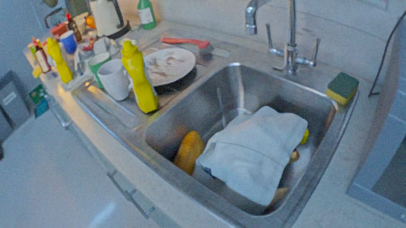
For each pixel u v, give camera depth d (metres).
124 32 1.068
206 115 0.760
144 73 0.573
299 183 0.426
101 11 0.969
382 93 0.427
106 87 0.664
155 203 0.448
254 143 0.584
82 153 1.811
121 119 0.648
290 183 0.611
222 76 0.755
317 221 0.364
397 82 0.220
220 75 0.747
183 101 0.665
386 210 0.306
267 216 0.392
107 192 1.516
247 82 0.762
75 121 0.670
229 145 0.599
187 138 0.689
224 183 0.622
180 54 0.820
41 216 1.387
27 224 1.328
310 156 0.659
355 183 0.340
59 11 1.323
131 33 1.075
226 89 0.791
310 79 0.639
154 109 0.642
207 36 0.914
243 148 0.583
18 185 1.619
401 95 0.206
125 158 0.542
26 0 2.089
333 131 0.497
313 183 0.417
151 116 0.628
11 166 1.799
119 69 0.642
